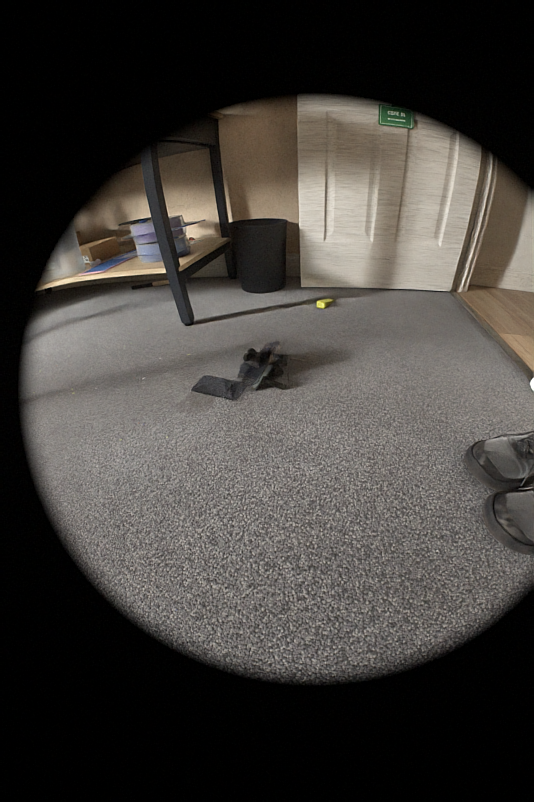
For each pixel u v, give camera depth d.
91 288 1.412
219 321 0.987
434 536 0.396
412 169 0.920
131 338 0.898
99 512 0.413
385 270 1.195
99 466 0.487
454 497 0.447
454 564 0.361
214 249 1.099
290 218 1.239
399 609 0.320
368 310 1.065
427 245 1.112
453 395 0.660
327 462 0.508
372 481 0.476
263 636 0.295
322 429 0.573
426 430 0.570
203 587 0.339
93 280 1.456
